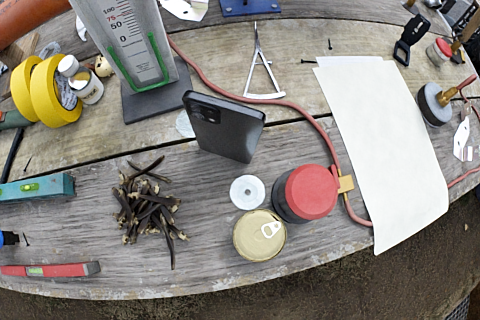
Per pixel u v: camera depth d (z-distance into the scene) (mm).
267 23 420
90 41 408
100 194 336
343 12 442
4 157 343
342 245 326
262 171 351
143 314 860
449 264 913
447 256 926
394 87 395
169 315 864
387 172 353
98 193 336
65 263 298
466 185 352
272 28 417
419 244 944
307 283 915
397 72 405
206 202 338
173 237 308
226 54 398
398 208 332
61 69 270
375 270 924
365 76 397
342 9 445
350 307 882
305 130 367
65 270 265
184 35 408
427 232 965
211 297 894
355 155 358
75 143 354
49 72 262
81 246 315
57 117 291
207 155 354
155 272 312
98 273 306
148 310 863
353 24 434
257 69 392
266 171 351
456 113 395
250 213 302
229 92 380
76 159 348
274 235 296
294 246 326
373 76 398
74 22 427
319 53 406
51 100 269
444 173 357
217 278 313
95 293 297
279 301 893
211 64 392
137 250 318
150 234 325
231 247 324
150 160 351
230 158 351
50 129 360
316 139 365
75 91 341
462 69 438
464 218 979
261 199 340
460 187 351
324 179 278
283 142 362
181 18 417
